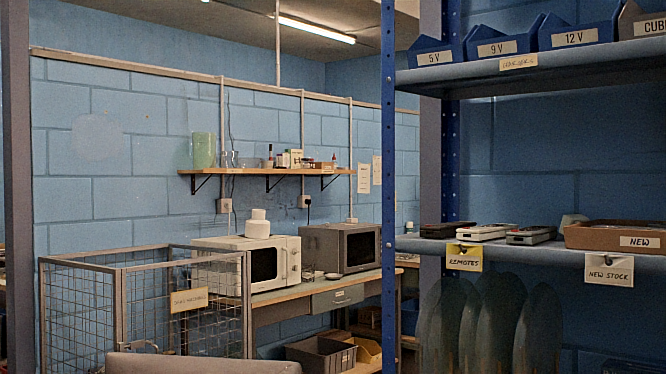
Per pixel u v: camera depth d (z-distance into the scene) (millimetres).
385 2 1262
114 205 2741
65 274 2565
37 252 2471
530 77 1241
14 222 2406
